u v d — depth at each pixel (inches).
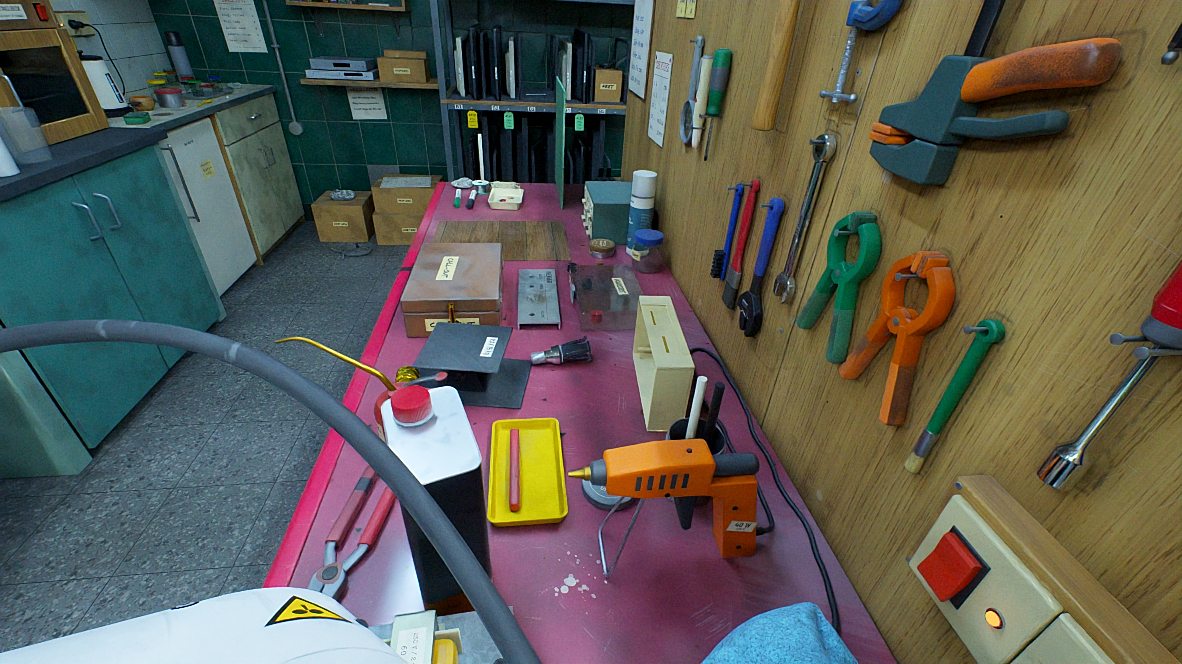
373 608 19.01
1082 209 11.94
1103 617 11.06
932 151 15.13
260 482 64.68
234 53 117.09
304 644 6.29
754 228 28.77
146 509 60.54
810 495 23.79
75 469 63.84
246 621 6.86
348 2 108.97
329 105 125.20
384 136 130.56
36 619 49.57
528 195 61.34
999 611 12.87
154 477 64.53
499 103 108.32
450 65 122.10
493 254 39.28
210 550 56.53
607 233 48.87
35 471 63.14
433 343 29.38
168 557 55.60
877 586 19.36
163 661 6.20
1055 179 12.53
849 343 20.64
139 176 74.77
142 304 74.69
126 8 103.93
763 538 22.40
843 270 19.85
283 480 65.12
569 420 28.20
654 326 28.76
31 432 60.00
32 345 5.68
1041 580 12.07
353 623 7.51
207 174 96.68
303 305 101.83
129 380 71.85
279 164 123.57
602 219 48.03
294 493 63.51
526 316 36.19
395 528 21.92
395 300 38.46
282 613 7.10
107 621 49.73
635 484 18.12
